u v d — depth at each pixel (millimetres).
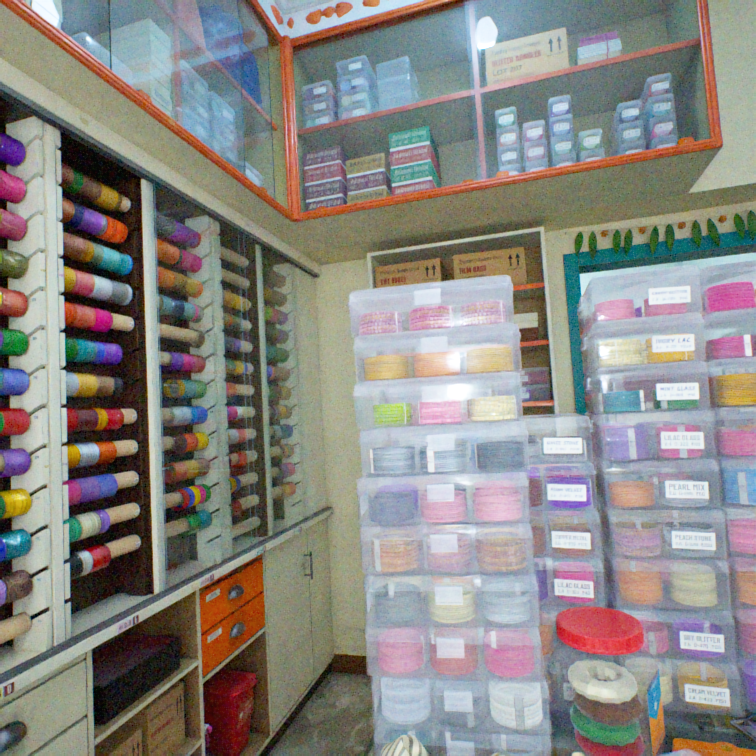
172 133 1537
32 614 1245
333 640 2864
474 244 2550
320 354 2962
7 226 1252
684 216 2459
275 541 2237
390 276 2630
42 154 1319
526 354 2627
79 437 1541
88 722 1322
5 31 1109
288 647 2361
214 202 1981
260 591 2166
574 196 2195
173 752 1662
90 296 1504
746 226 2384
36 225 1295
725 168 2197
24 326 1292
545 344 2384
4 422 1214
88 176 1506
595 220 2507
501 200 2191
